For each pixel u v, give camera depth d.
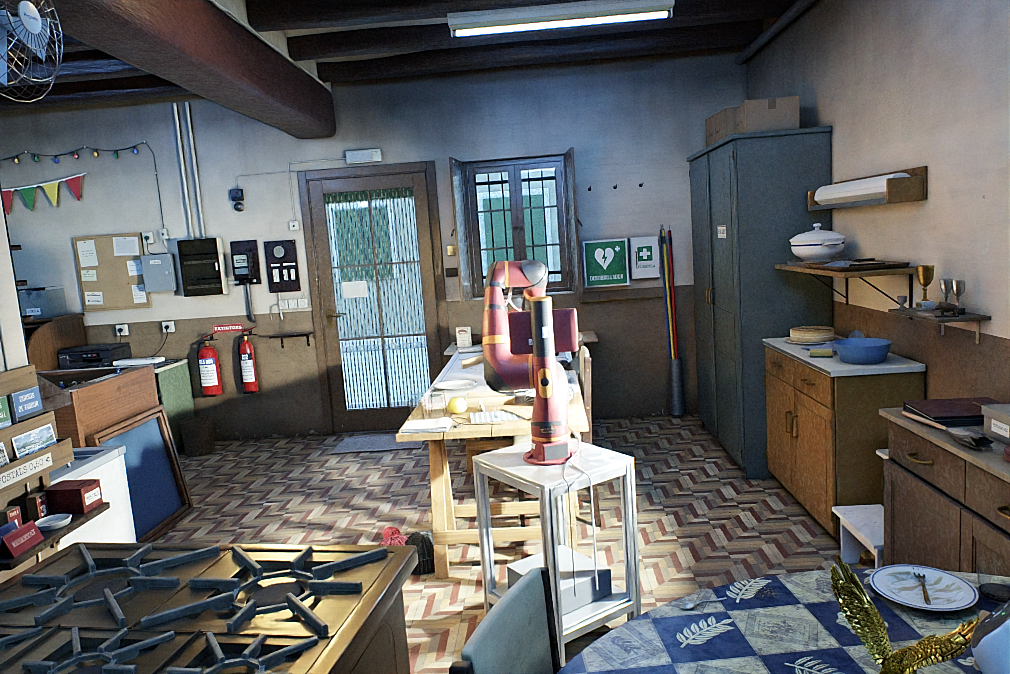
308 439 5.910
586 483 2.518
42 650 1.295
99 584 1.576
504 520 3.913
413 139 5.649
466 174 5.764
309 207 5.765
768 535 3.490
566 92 5.541
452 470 4.835
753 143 3.998
